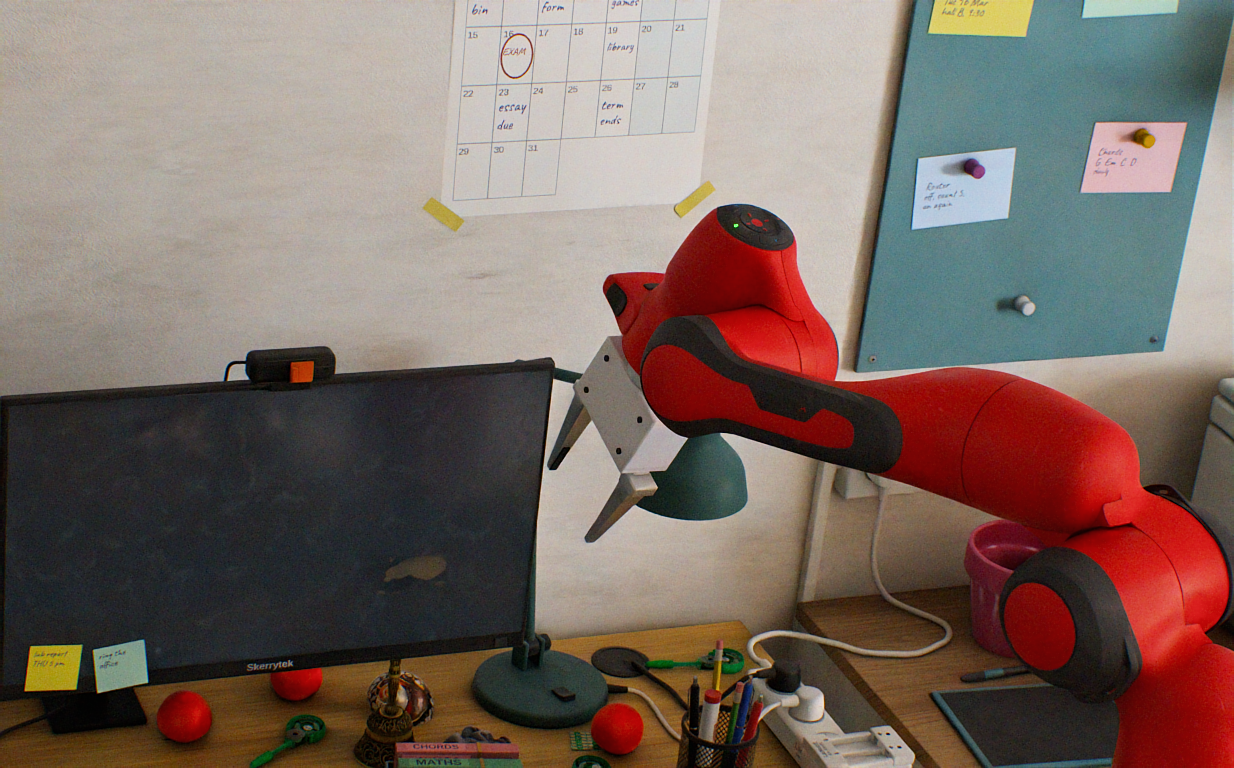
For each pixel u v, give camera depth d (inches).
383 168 118.63
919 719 127.44
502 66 118.56
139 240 115.91
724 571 134.57
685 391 91.77
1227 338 139.95
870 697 129.63
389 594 112.81
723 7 121.34
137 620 109.00
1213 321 139.14
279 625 111.51
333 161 117.63
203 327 118.72
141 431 105.52
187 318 118.26
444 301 122.49
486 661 126.55
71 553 106.65
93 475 105.57
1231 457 136.30
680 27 120.92
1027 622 83.59
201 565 109.00
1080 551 84.19
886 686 129.75
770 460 132.74
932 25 125.03
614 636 131.12
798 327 94.28
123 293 116.67
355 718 122.33
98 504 106.18
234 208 116.88
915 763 126.49
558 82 119.85
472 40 117.55
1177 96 131.78
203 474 107.29
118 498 106.38
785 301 94.38
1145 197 133.65
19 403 103.19
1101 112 130.56
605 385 100.77
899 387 88.61
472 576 113.93
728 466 113.01
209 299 118.26
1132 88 130.63
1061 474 85.05
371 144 117.94
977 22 125.84
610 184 123.00
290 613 111.46
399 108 117.70
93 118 112.88
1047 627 83.15
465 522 112.67
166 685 123.04
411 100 117.75
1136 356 138.28
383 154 118.35
